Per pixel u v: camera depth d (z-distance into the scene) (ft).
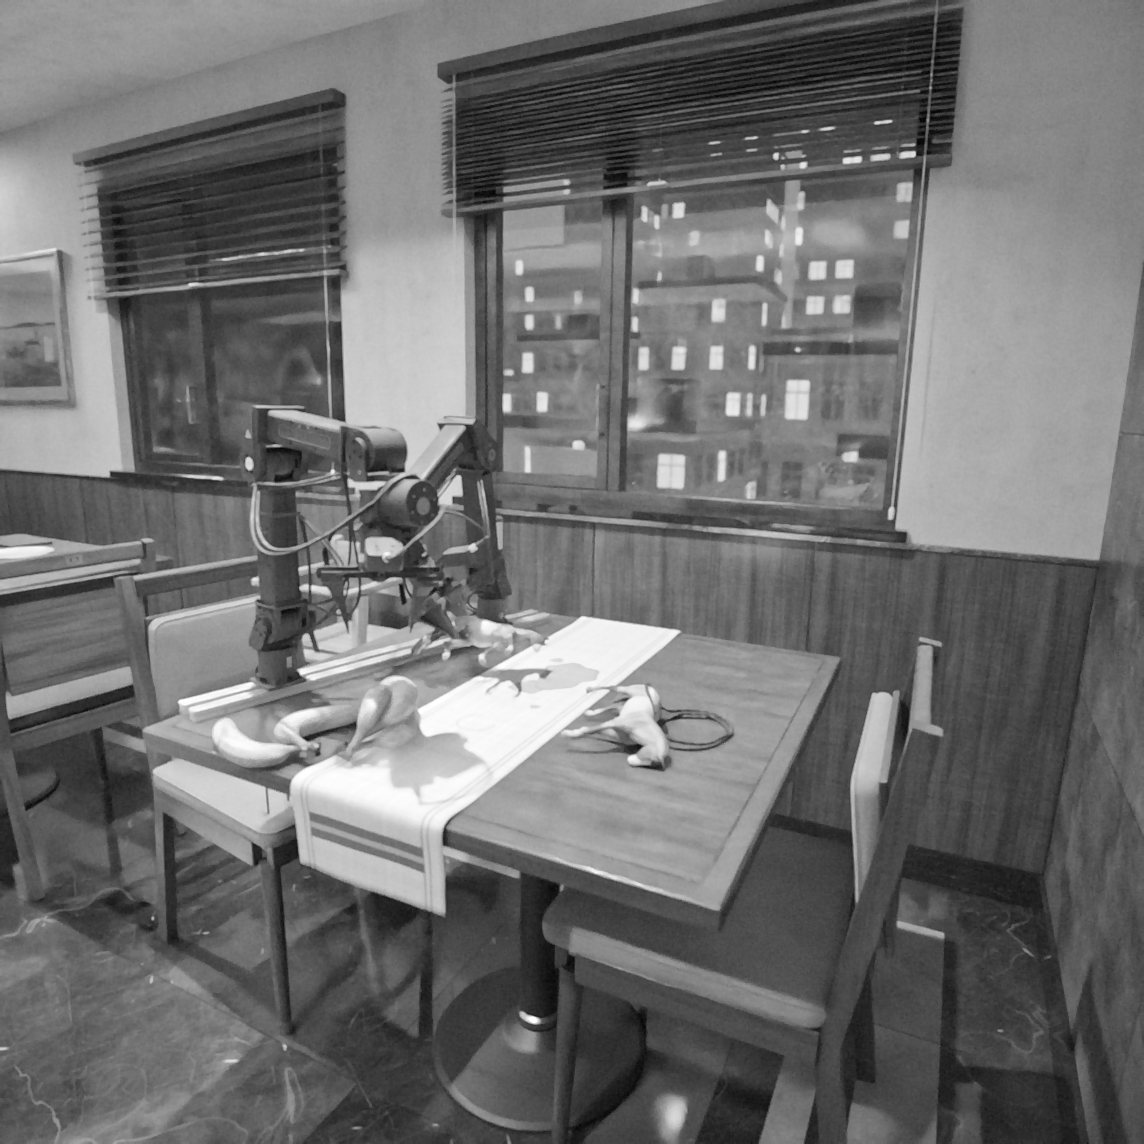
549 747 3.635
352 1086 4.535
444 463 4.591
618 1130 4.284
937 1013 5.161
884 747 3.387
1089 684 5.465
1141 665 4.193
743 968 3.444
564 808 3.079
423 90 7.454
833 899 3.951
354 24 7.647
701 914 2.505
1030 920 6.136
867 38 5.689
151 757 5.307
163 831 5.409
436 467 4.521
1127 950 3.736
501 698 4.231
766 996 3.308
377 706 3.446
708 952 3.542
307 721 3.627
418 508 3.293
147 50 8.167
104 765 7.958
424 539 8.419
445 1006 5.191
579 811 3.057
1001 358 5.707
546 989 4.706
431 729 3.806
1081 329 5.442
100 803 7.721
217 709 3.908
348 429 3.392
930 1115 4.375
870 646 6.498
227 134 8.683
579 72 6.730
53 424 11.224
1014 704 6.070
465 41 7.158
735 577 6.920
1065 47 5.156
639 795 3.193
